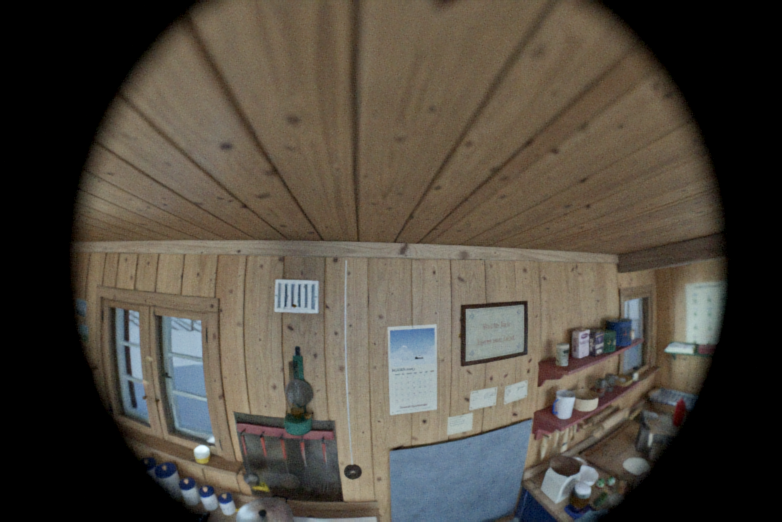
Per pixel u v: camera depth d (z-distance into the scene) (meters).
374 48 0.144
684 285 1.033
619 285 1.175
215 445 0.627
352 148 0.298
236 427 0.665
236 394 0.701
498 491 0.774
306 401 0.742
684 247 0.701
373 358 0.837
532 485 0.749
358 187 0.425
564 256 1.066
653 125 0.160
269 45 0.125
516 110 0.208
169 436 0.572
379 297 0.878
